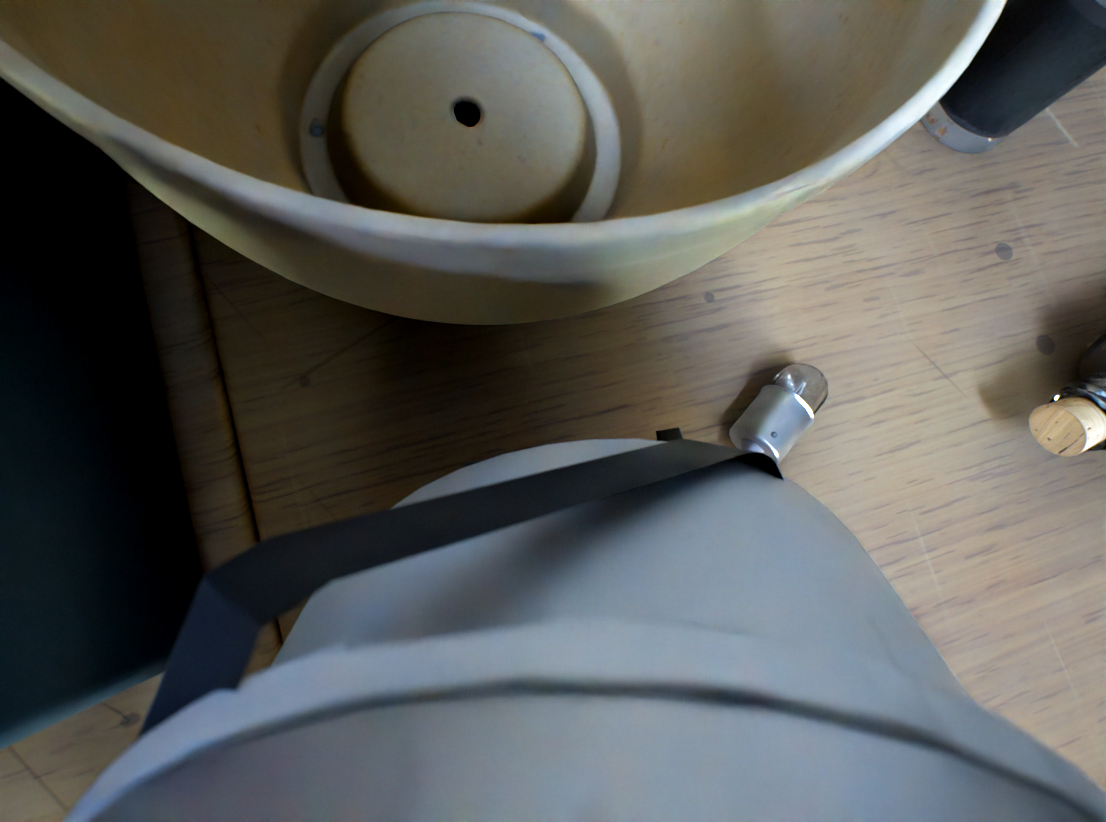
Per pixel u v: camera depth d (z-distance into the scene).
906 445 0.187
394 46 0.170
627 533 0.058
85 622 0.102
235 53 0.152
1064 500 0.191
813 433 0.184
